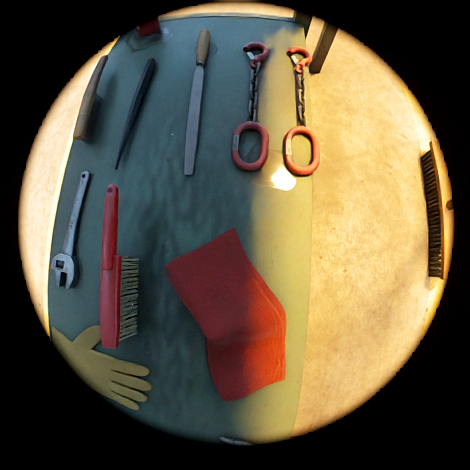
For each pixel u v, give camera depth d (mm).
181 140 402
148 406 327
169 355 343
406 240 567
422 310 534
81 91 659
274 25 453
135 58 440
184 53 438
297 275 362
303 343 344
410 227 573
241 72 427
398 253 562
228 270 359
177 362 341
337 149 611
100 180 392
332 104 635
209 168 393
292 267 364
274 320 331
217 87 421
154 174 392
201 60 408
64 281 362
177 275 341
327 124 624
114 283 303
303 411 498
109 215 306
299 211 379
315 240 570
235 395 301
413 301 539
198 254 365
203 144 400
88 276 364
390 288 547
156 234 375
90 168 396
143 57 439
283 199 383
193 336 348
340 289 549
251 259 367
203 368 339
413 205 583
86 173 387
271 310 339
